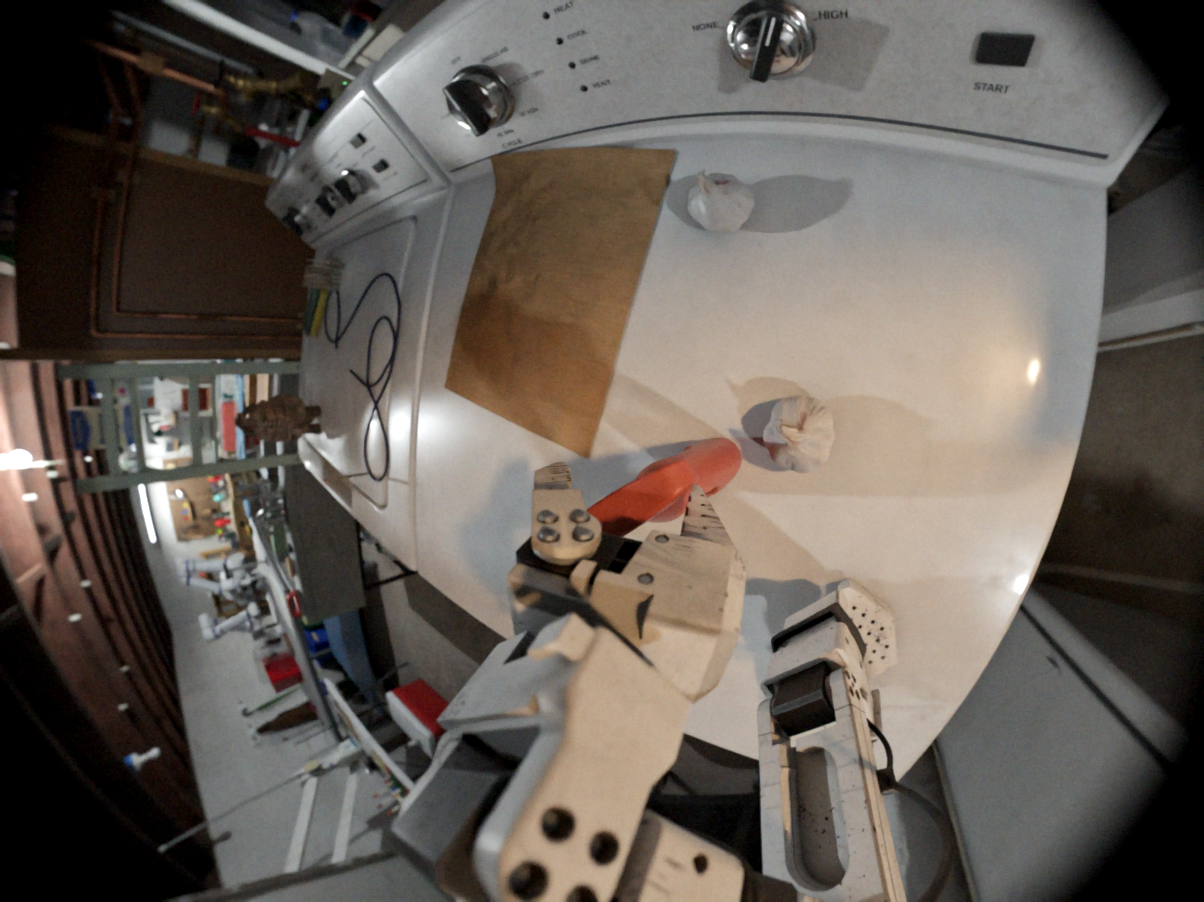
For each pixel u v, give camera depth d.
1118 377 0.486
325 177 0.444
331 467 0.750
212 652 2.755
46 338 0.381
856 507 0.242
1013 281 0.158
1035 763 0.321
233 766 1.747
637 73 0.217
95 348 0.498
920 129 0.156
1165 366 0.397
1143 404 0.445
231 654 2.891
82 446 0.502
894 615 0.225
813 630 0.195
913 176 0.185
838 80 0.158
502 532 0.424
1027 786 0.309
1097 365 0.522
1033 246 0.144
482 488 0.434
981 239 0.166
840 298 0.235
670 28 0.170
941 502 0.206
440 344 0.456
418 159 0.380
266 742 2.145
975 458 0.190
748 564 0.288
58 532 0.893
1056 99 0.085
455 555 0.478
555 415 0.370
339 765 1.678
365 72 0.265
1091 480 0.552
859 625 0.232
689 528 0.139
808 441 0.222
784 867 0.083
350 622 2.611
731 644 0.088
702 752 1.300
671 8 0.155
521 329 0.383
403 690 2.279
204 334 0.790
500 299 0.396
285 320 1.050
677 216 0.291
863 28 0.118
